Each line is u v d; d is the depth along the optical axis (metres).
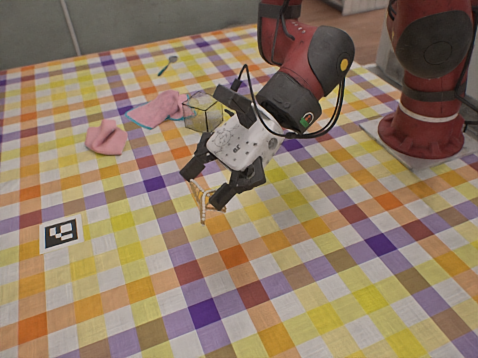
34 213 0.873
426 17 0.628
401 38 0.685
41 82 1.347
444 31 0.635
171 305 0.691
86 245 0.799
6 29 1.843
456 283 0.707
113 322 0.670
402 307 0.675
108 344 0.641
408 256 0.755
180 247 0.788
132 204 0.885
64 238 0.815
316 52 0.624
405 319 0.658
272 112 0.642
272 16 0.709
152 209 0.871
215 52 1.490
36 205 0.892
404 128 0.977
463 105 2.326
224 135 0.649
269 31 0.711
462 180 0.911
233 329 0.654
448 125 0.942
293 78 0.628
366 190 0.896
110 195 0.909
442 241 0.779
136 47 1.548
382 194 0.885
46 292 0.719
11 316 0.684
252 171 0.651
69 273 0.749
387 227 0.811
